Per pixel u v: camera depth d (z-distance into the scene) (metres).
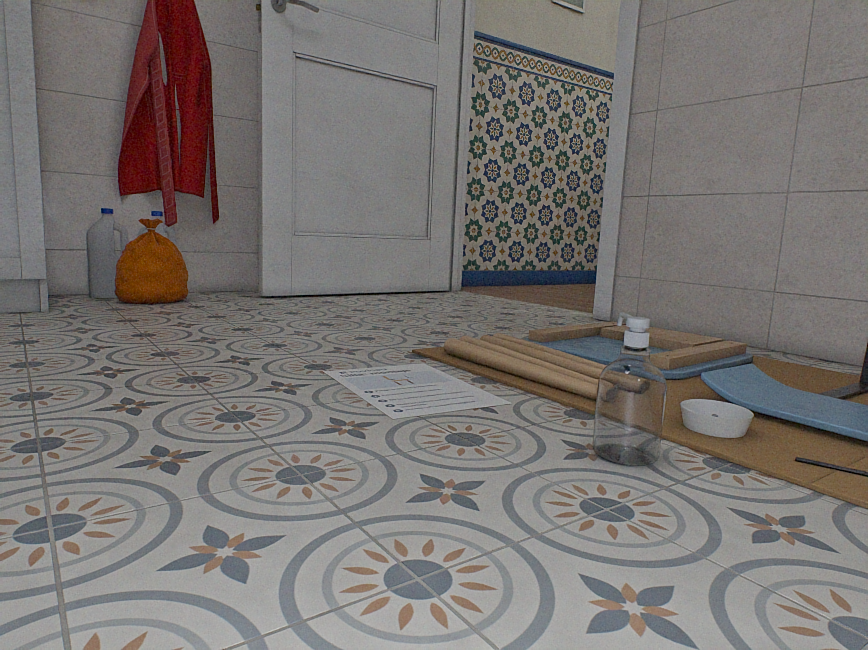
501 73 2.892
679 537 0.533
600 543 0.517
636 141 1.815
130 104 1.929
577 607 0.425
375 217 2.361
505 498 0.596
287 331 1.481
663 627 0.408
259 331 1.463
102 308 1.718
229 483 0.602
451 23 2.429
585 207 3.394
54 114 1.878
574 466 0.688
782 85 1.469
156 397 0.882
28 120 1.507
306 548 0.487
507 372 1.105
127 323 1.491
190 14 2.018
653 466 0.699
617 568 0.478
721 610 0.430
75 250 1.969
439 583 0.447
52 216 1.917
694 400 0.871
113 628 0.382
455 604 0.423
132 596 0.415
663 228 1.757
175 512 0.537
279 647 0.372
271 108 2.031
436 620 0.404
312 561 0.469
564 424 0.842
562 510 0.576
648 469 0.690
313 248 2.206
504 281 3.102
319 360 1.175
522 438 0.776
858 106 1.342
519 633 0.395
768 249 1.518
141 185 2.049
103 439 0.706
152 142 2.020
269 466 0.649
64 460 0.640
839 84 1.369
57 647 0.363
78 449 0.672
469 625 0.401
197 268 2.204
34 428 0.732
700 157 1.652
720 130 1.602
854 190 1.358
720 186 1.610
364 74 2.237
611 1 3.261
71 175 1.930
